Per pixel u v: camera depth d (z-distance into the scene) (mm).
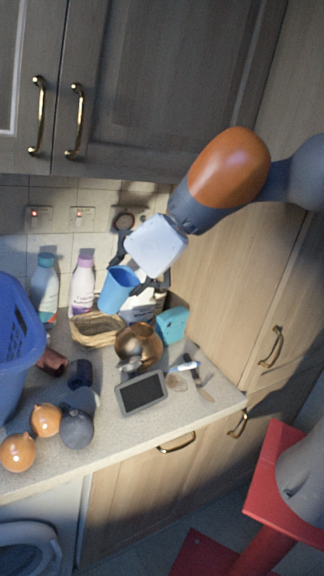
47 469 702
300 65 771
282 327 1004
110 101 678
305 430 1492
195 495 1314
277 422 997
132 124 726
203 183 590
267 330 947
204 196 595
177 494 1218
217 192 587
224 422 1097
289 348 1091
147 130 752
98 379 969
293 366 1184
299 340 1104
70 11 556
